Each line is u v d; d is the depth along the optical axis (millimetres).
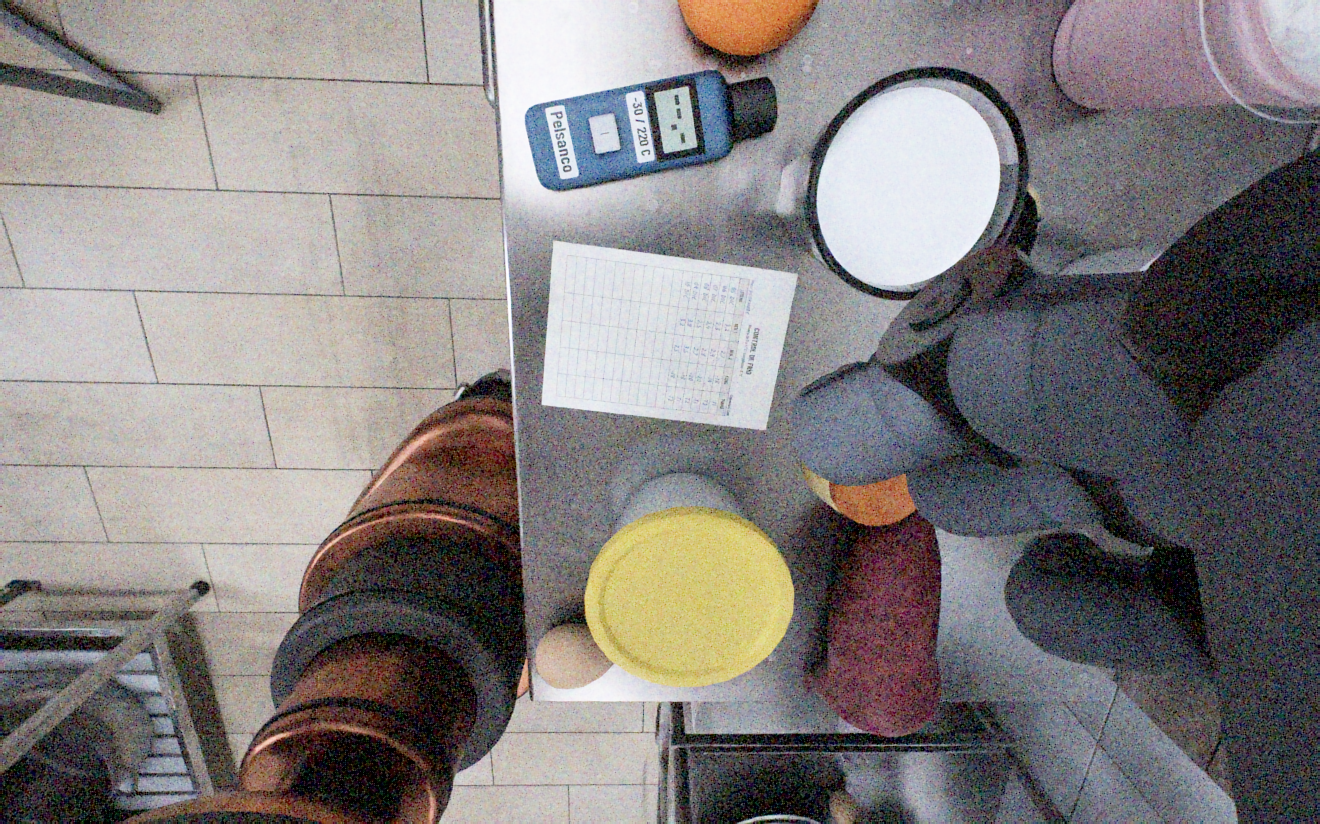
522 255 330
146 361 1228
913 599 337
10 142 1085
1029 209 316
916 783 964
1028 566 57
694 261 333
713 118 290
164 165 1105
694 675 339
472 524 821
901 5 295
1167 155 322
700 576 318
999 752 930
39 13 1020
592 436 368
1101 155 321
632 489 381
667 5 292
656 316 343
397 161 1114
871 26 298
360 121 1090
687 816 818
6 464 1296
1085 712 865
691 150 294
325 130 1093
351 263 1174
